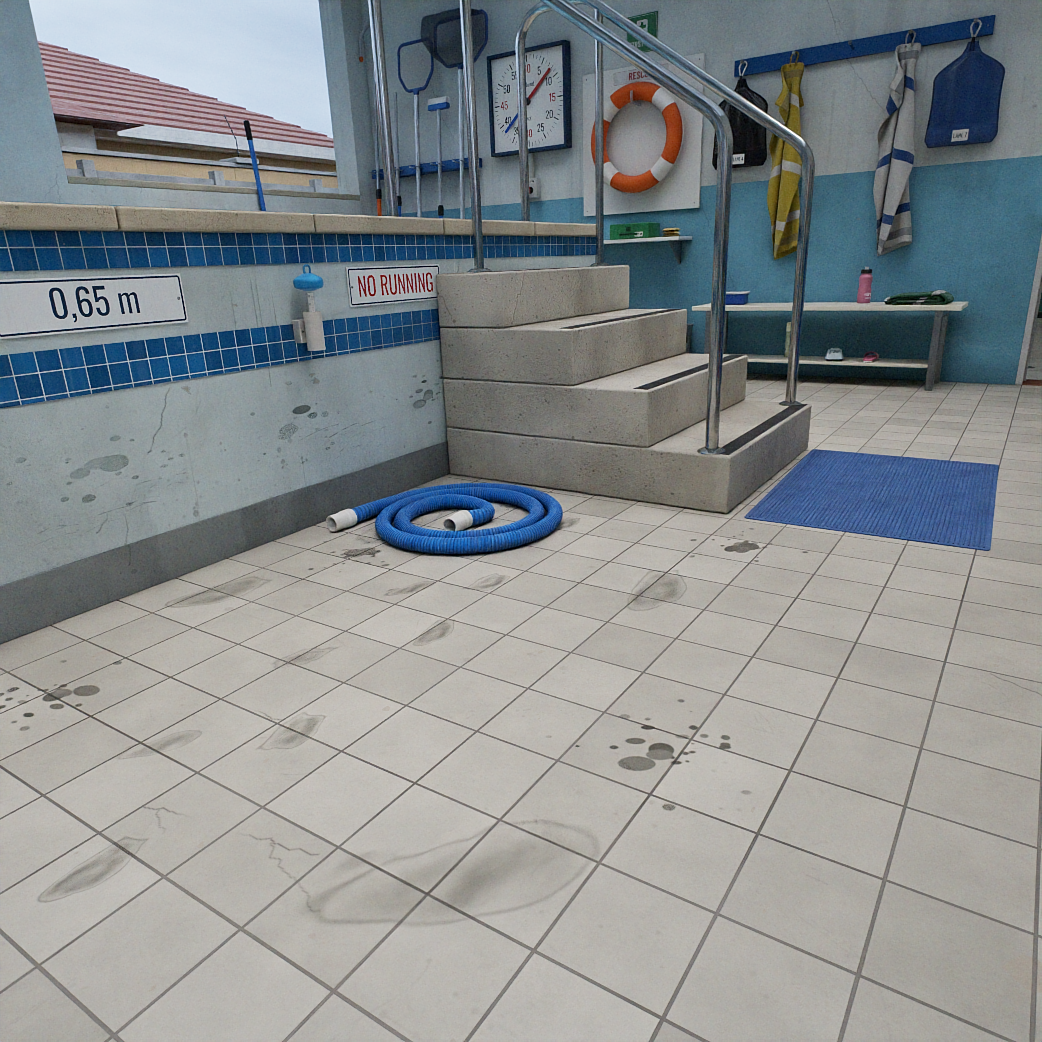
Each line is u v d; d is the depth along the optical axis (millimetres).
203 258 1821
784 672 1355
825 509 2183
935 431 3080
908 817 998
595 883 912
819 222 4315
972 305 4032
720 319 2059
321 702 1318
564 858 952
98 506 1707
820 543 1947
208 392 1891
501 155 5199
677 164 4630
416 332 2479
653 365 2729
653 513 2226
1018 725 1179
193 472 1890
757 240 4525
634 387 2278
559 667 1401
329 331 2177
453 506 2324
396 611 1657
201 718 1285
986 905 860
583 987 782
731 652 1430
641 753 1149
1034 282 3858
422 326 2498
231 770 1147
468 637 1528
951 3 3713
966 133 3774
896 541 1940
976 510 2131
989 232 3899
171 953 841
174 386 1814
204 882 937
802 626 1519
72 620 1676
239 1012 770
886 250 4170
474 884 918
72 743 1230
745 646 1450
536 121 5010
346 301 2216
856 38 3965
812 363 4263
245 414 1990
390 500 2317
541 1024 746
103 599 1743
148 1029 757
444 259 2542
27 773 1159
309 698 1332
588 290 2817
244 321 1944
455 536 1994
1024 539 1920
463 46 2234
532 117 5017
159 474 1816
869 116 4035
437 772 1124
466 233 2578
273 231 1949
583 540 2033
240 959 830
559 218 5181
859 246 4240
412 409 2525
